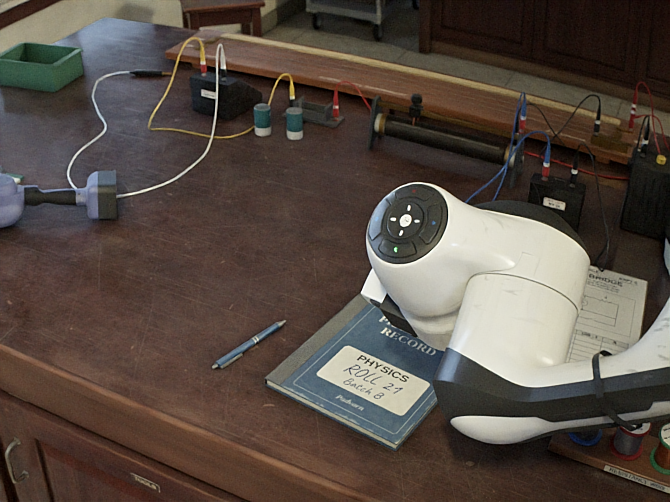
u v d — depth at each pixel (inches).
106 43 91.22
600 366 20.28
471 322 24.58
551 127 64.82
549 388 21.62
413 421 42.63
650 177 51.23
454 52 168.54
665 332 18.44
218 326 51.41
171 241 59.14
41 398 53.77
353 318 49.73
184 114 74.85
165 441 48.28
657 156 51.35
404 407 43.51
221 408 45.94
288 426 44.28
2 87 84.45
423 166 63.88
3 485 62.66
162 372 48.76
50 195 61.54
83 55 89.01
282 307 52.15
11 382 54.94
